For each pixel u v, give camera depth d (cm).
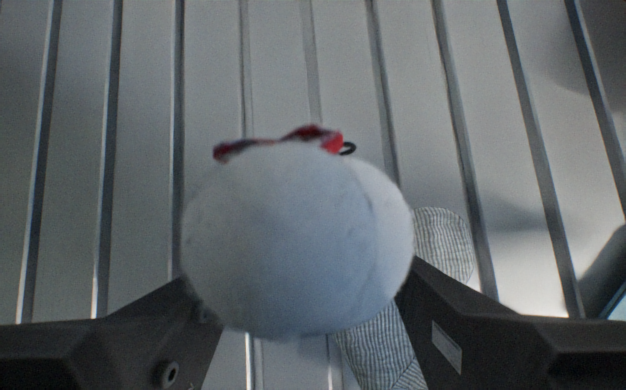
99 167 18.8
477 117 18.7
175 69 20.4
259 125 19.0
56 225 18.2
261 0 20.8
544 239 17.1
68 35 20.8
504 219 17.4
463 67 19.3
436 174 18.1
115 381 5.4
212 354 9.4
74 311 17.2
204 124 19.2
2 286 17.6
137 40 20.5
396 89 19.2
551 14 19.8
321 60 19.8
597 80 19.0
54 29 21.4
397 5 20.4
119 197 18.4
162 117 19.4
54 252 17.9
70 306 17.3
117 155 19.0
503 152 18.2
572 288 16.9
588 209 17.4
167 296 7.7
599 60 19.1
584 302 16.4
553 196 17.7
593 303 16.4
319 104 19.3
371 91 19.2
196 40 20.3
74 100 19.8
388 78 19.4
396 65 19.5
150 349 6.3
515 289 16.7
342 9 20.4
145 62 20.2
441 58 20.8
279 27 20.3
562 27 19.6
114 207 18.3
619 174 18.1
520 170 17.9
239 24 21.1
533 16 19.9
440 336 7.9
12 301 17.5
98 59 20.3
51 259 17.8
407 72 19.4
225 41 20.3
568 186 17.7
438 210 16.9
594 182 17.7
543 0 20.1
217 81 19.7
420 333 9.1
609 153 18.6
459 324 7.0
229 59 20.0
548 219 18.2
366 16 20.4
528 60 19.3
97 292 17.6
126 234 18.0
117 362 5.4
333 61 19.7
